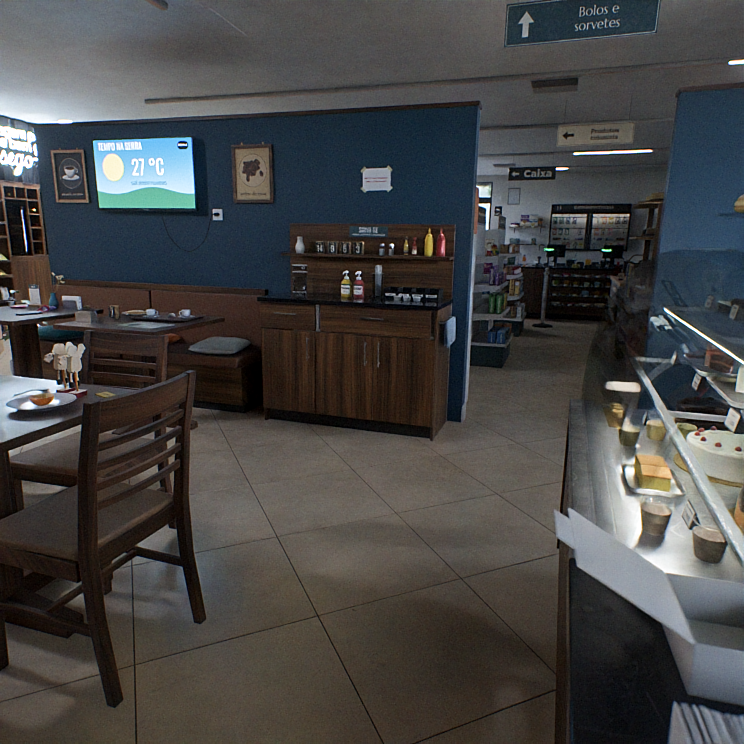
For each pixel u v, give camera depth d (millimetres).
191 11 3725
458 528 2673
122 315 4171
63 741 1531
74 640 1903
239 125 4326
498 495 3031
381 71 4914
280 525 2671
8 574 1972
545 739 1555
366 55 4504
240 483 3123
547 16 2882
